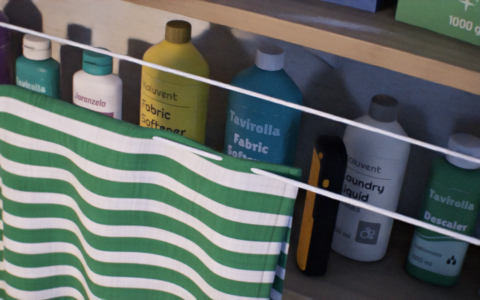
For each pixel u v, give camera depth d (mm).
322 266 913
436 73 706
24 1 1187
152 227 605
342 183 853
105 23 1136
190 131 990
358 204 517
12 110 611
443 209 877
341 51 740
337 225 952
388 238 949
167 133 567
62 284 680
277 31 760
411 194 1036
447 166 859
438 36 759
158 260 618
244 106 923
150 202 594
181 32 942
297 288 903
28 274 661
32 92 606
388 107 863
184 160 567
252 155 947
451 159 853
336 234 957
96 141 581
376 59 727
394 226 1031
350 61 992
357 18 779
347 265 949
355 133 889
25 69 1052
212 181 552
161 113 985
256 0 797
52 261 664
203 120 992
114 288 631
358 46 730
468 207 864
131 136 570
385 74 979
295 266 939
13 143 617
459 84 701
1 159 635
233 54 1064
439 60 703
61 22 1172
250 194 547
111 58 1012
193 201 572
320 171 847
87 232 614
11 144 619
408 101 980
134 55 1138
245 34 1043
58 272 672
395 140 874
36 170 621
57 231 652
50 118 597
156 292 634
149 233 607
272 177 538
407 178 1029
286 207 547
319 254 902
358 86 1003
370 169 891
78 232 640
